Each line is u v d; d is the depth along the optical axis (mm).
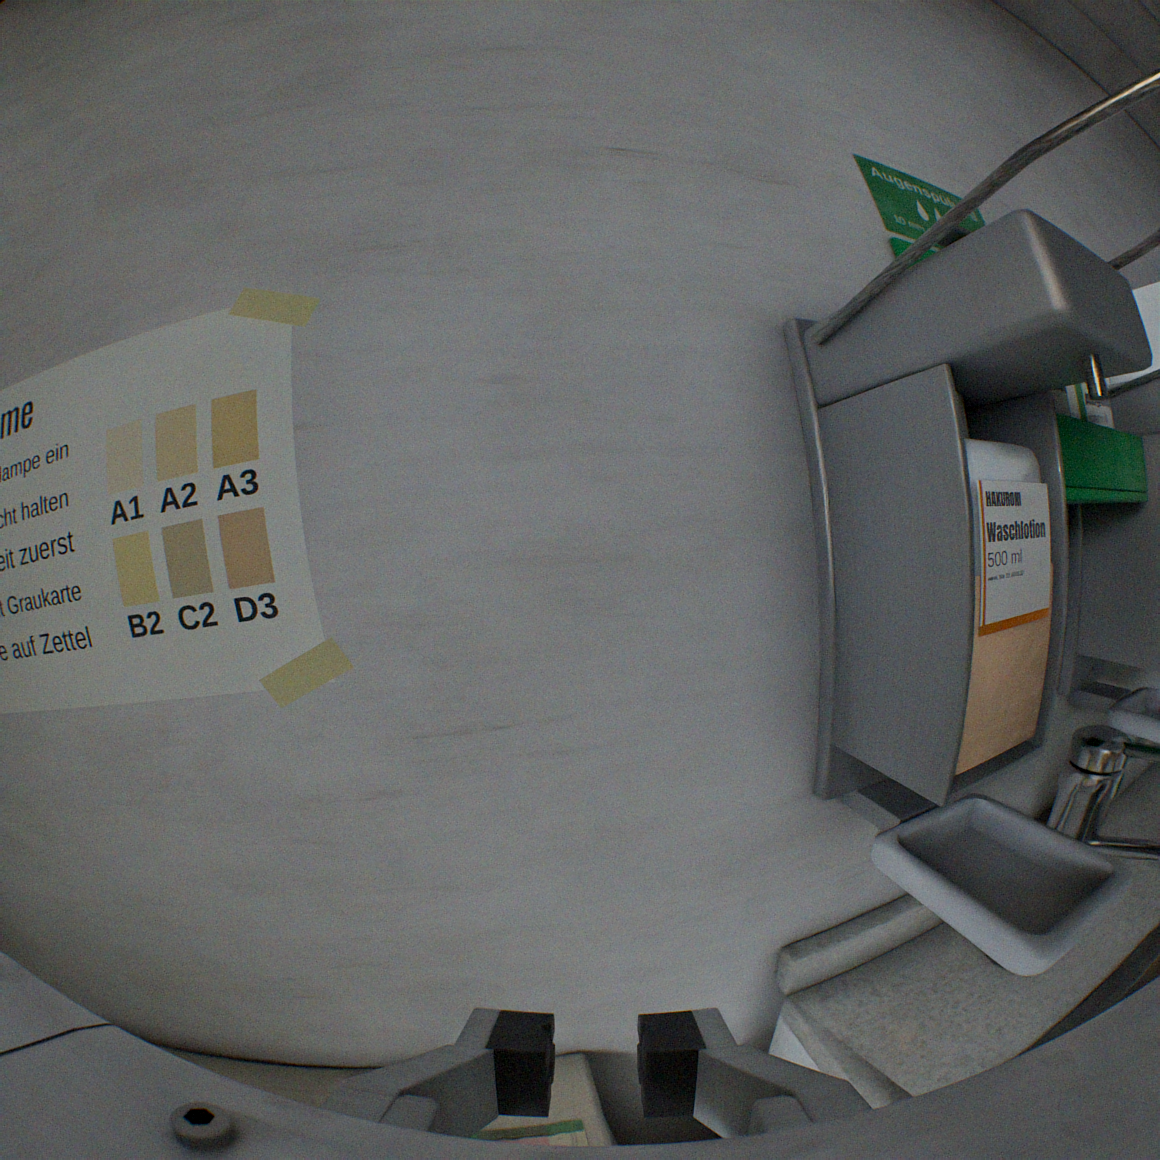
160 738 179
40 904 158
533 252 188
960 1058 159
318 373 178
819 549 234
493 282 187
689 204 199
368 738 203
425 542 198
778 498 230
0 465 136
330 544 190
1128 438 194
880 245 226
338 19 119
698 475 220
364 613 197
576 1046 262
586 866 235
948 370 136
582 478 209
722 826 250
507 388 197
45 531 151
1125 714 249
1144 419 204
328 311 173
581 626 217
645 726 231
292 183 153
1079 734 219
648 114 184
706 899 257
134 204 129
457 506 199
